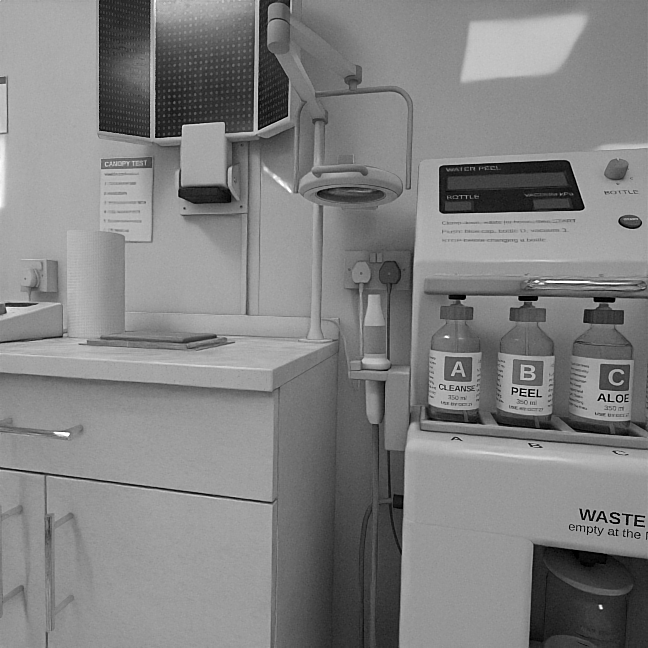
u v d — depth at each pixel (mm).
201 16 965
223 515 585
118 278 925
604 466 415
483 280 478
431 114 926
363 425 987
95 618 637
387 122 947
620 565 516
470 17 901
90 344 755
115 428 616
